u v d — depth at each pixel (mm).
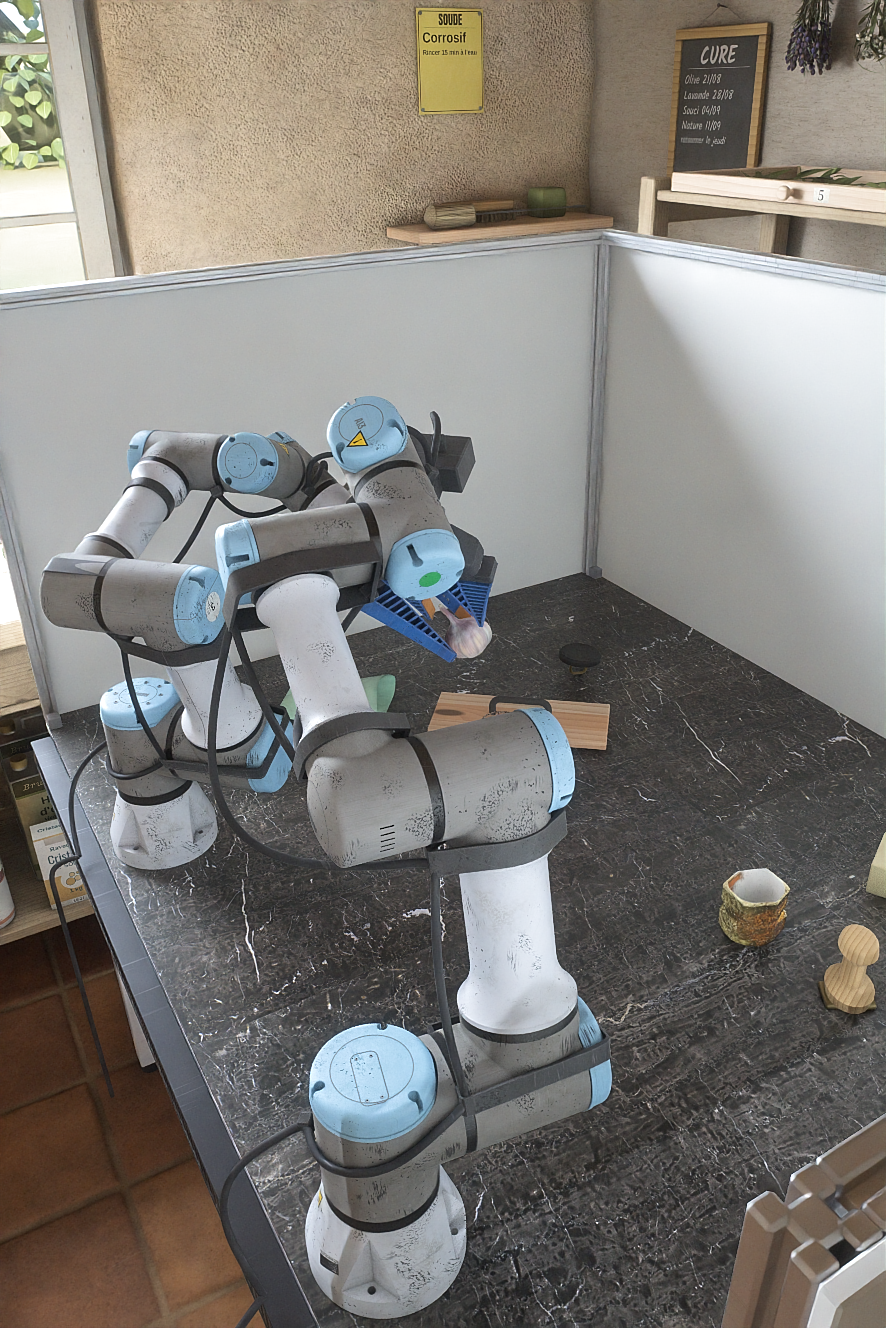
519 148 2341
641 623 1774
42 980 2091
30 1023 1992
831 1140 896
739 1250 216
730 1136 903
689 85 2097
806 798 1330
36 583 1456
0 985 2080
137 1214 1646
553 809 722
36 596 1464
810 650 1529
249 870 1233
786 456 1471
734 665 1639
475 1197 859
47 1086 1862
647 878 1204
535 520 1858
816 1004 1031
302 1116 761
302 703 717
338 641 737
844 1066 964
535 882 723
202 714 1088
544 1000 741
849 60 1775
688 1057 979
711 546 1659
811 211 1519
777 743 1443
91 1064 1906
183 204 2060
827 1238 203
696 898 1172
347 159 2170
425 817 672
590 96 2376
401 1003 1047
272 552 758
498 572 1865
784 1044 989
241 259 2154
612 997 1047
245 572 748
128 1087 1858
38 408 1361
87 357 1365
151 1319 1495
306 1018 1033
